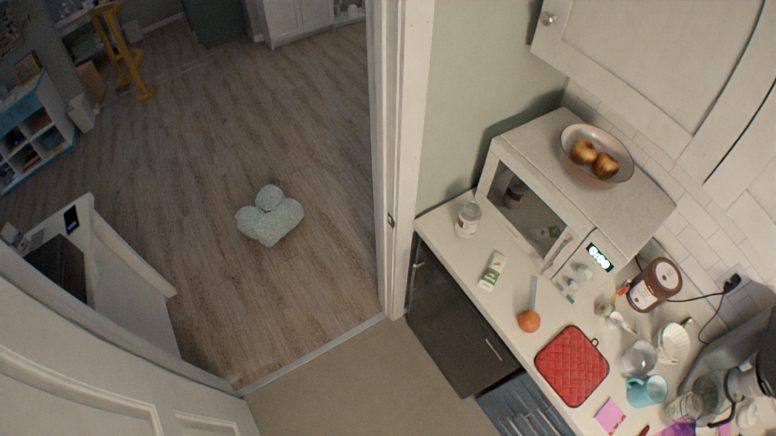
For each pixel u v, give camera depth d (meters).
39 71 2.140
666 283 0.805
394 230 1.128
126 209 2.268
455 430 1.516
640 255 1.022
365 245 2.111
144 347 0.955
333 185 2.377
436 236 1.072
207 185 2.388
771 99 0.317
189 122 2.825
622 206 0.792
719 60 0.385
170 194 2.345
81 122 2.751
